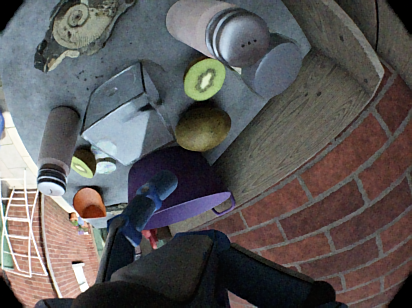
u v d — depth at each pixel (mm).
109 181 310
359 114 156
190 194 229
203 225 596
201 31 68
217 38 59
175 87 188
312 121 221
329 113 190
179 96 204
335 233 190
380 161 123
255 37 60
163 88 181
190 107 233
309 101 220
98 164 226
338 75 159
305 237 249
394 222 72
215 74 154
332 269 169
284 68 116
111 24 72
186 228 666
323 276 181
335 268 163
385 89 92
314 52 185
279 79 128
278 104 277
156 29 109
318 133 213
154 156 279
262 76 117
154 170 257
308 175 258
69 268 1129
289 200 294
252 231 382
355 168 171
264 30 57
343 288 119
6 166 487
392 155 98
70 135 119
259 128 324
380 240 90
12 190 682
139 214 80
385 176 112
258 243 362
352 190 174
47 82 82
